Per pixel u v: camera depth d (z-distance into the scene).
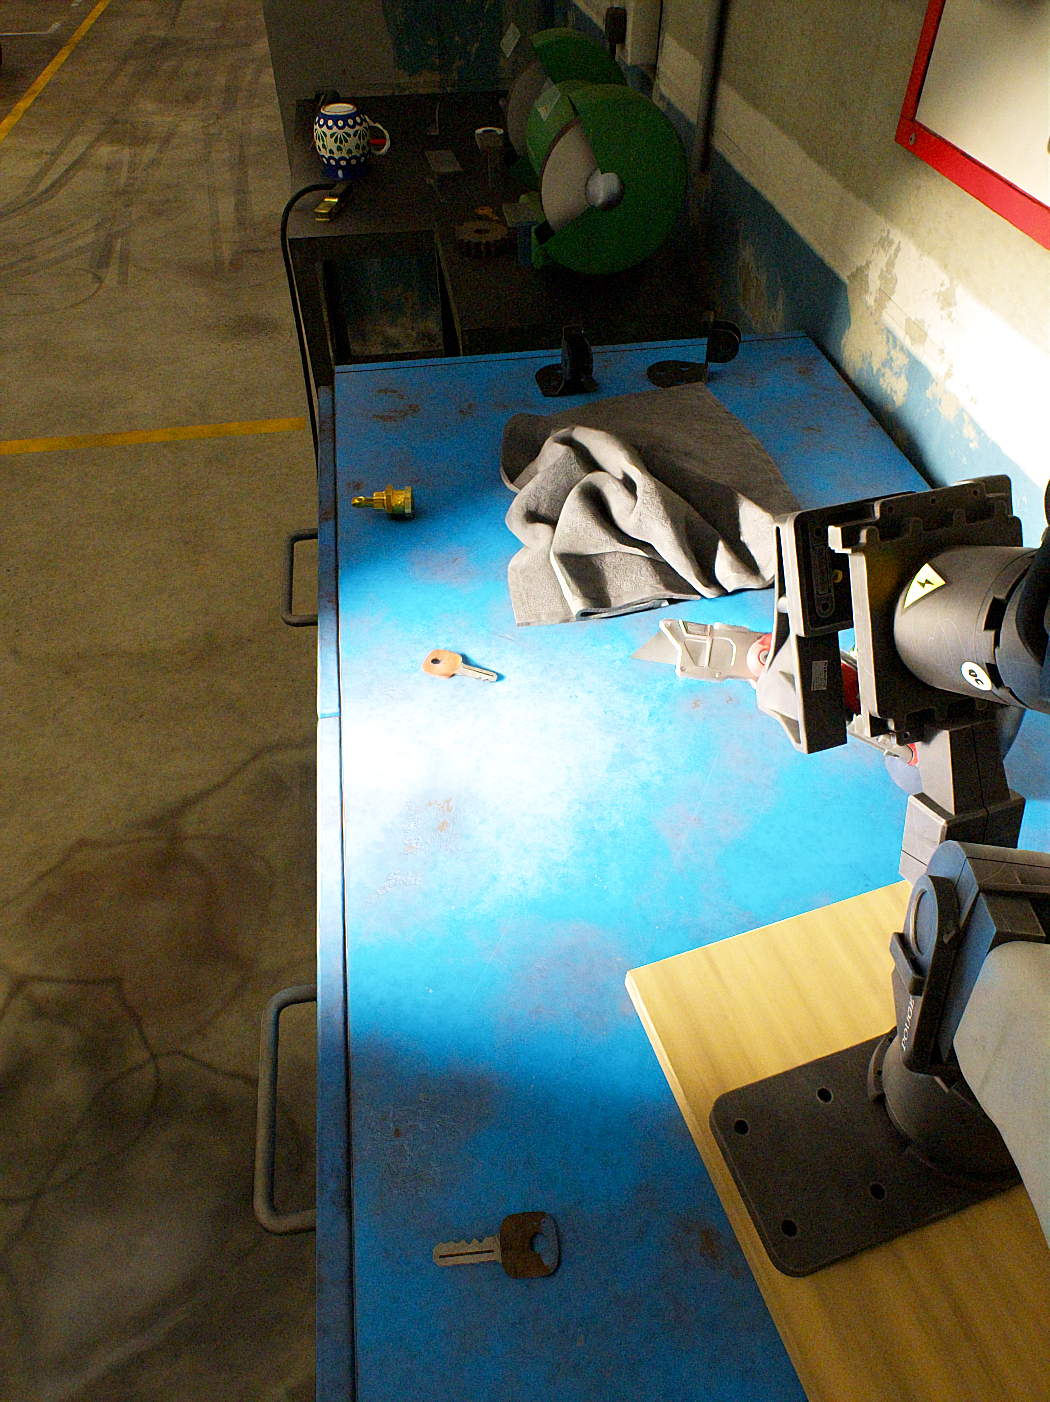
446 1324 0.357
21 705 1.847
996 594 0.311
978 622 0.315
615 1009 0.445
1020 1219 0.370
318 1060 0.447
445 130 1.826
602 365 0.897
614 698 0.588
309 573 2.134
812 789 0.537
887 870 0.499
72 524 2.269
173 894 1.546
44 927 1.504
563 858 0.505
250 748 1.767
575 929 0.475
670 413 0.824
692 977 0.443
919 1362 0.338
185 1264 1.172
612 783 0.541
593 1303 0.362
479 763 0.552
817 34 0.871
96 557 2.178
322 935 0.493
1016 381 0.649
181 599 2.071
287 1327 1.126
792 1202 0.366
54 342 2.946
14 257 3.424
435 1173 0.395
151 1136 1.279
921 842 0.382
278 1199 1.224
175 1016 1.399
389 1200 0.388
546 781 0.542
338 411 0.837
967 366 0.702
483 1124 0.409
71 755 1.756
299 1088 1.324
